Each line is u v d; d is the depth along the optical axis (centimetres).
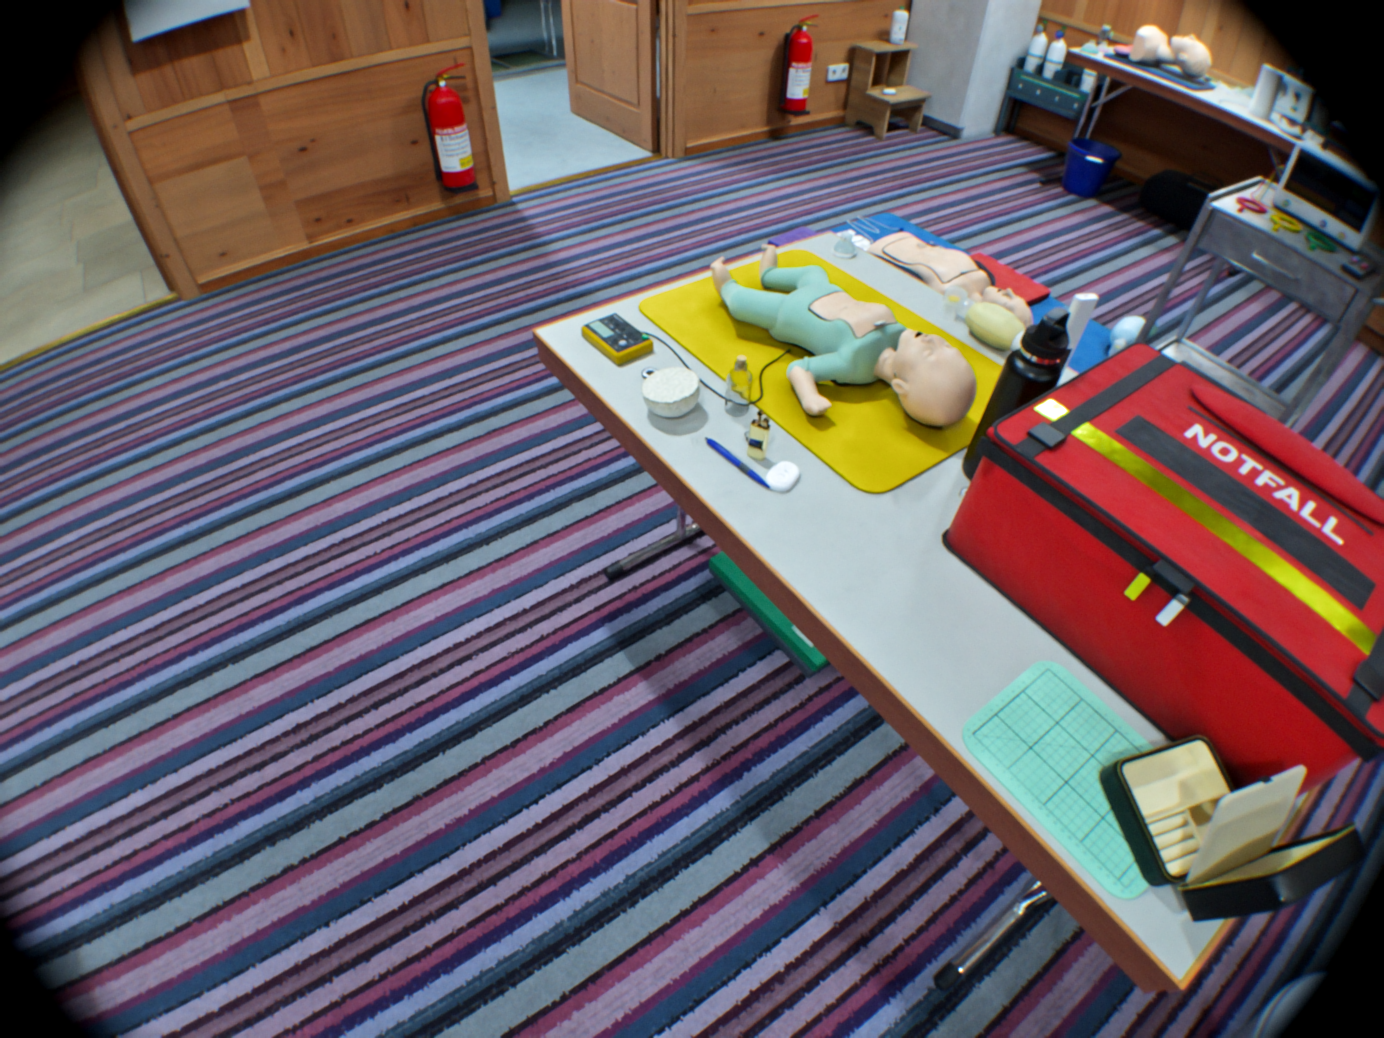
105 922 118.2
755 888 129.1
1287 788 54.5
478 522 190.7
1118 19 338.7
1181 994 113.1
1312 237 154.6
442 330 254.9
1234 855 56.6
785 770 144.9
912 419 106.7
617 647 164.5
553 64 499.7
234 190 259.4
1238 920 121.2
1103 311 273.9
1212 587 61.0
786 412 107.4
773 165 368.3
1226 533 65.5
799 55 354.4
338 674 158.4
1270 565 62.7
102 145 226.9
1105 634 73.6
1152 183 336.2
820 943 122.5
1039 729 72.6
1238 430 75.8
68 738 144.0
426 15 257.5
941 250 260.5
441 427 217.6
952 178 364.9
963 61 378.3
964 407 98.0
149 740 145.1
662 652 163.8
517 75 490.3
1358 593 60.4
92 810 133.3
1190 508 67.8
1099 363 84.8
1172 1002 112.3
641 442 104.4
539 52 523.0
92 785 137.1
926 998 115.8
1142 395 80.7
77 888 121.9
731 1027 113.1
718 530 96.1
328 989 114.7
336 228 295.0
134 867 126.3
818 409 102.6
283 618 168.5
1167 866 59.9
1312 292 151.2
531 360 242.3
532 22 635.5
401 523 190.2
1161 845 61.0
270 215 274.4
